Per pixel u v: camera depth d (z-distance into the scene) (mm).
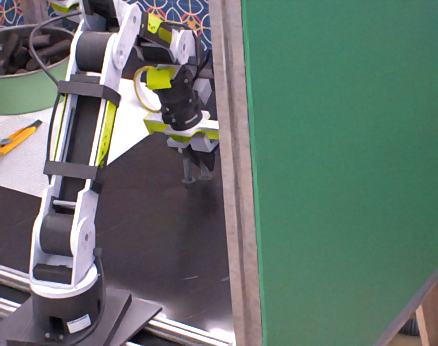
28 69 2500
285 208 1473
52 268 1772
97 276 1804
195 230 2084
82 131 1838
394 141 1700
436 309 2937
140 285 1957
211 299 1912
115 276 1983
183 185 2214
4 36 2666
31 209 2178
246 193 1419
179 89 2092
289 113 1433
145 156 2314
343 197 1600
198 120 2133
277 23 1368
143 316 1840
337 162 1564
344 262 1644
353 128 1583
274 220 1456
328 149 1536
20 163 2324
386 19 1600
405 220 1791
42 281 1775
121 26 1826
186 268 1989
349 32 1519
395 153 1711
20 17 2820
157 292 1938
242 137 1386
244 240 1465
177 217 2123
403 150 1732
